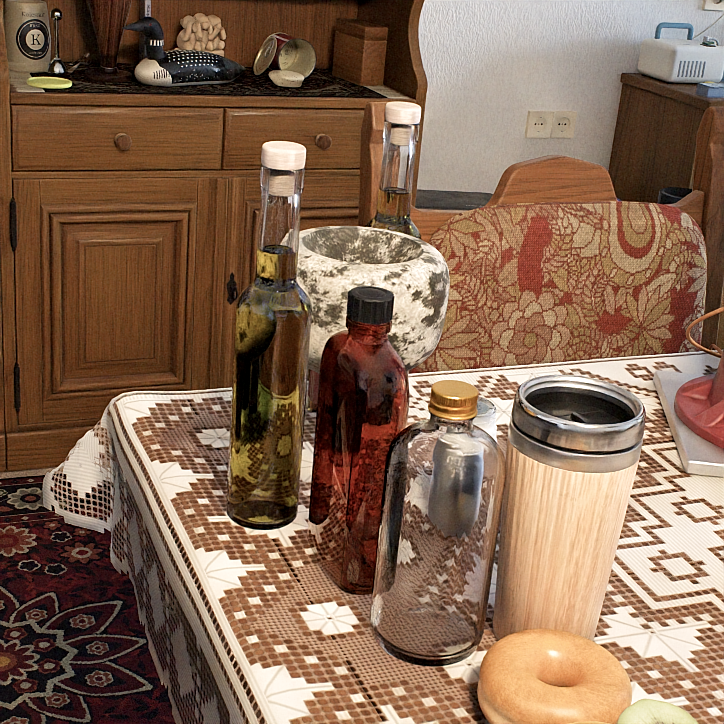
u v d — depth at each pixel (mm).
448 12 2962
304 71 2711
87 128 2365
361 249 1033
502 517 806
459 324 1333
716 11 3242
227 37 2776
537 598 792
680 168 2996
